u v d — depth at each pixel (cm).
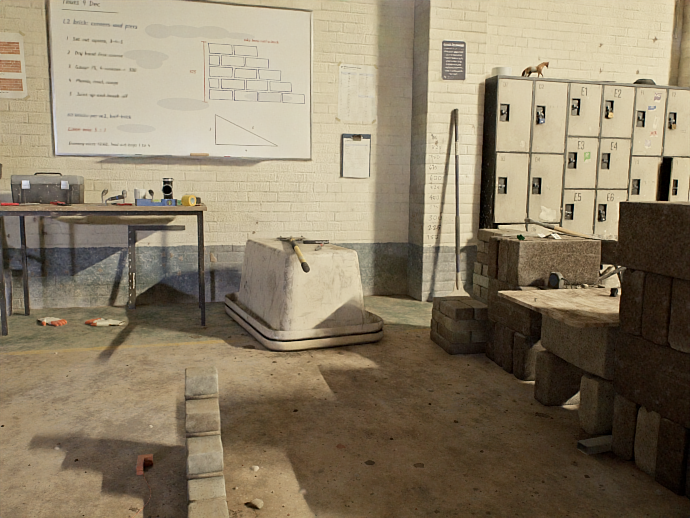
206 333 355.4
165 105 420.7
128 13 407.0
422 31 444.5
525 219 436.2
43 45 397.3
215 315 403.0
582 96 459.0
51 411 233.7
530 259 279.1
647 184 485.0
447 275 460.9
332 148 457.1
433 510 166.3
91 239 420.7
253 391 258.5
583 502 171.5
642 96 472.9
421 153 451.6
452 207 454.8
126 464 191.0
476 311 313.2
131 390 258.0
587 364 221.7
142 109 417.1
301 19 437.4
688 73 518.0
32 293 415.2
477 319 313.9
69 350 316.8
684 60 521.8
